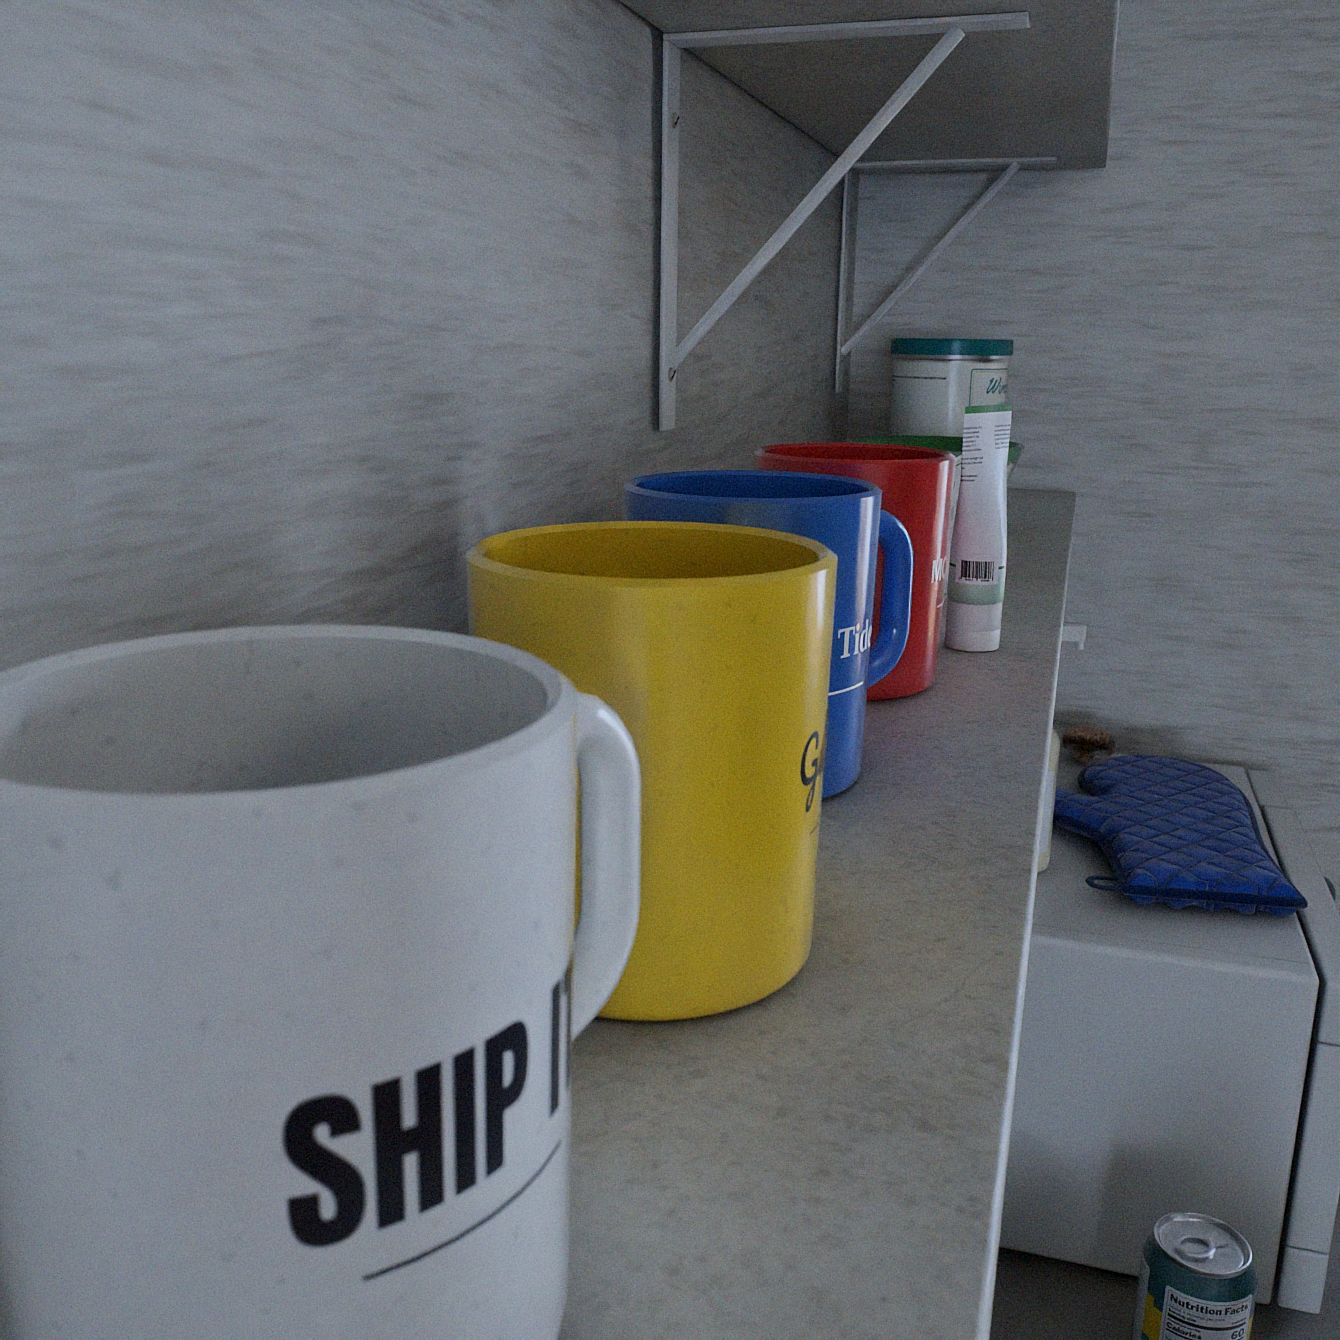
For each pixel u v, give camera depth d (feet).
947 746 1.505
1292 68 3.604
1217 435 3.881
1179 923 2.914
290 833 0.431
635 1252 0.671
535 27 1.706
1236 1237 2.581
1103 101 2.713
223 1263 0.468
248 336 1.184
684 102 2.325
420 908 0.462
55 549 0.982
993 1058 0.856
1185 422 3.900
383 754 0.680
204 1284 0.470
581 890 0.764
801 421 3.525
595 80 1.919
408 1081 0.476
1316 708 3.973
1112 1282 2.999
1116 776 3.612
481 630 0.882
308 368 1.279
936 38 2.157
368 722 0.677
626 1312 0.630
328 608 1.352
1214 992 2.743
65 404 0.979
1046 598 2.364
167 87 1.054
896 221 4.024
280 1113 0.456
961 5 1.939
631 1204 0.708
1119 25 3.711
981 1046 0.870
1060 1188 2.959
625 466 2.195
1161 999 2.783
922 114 2.899
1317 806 4.039
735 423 2.861
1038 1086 2.917
